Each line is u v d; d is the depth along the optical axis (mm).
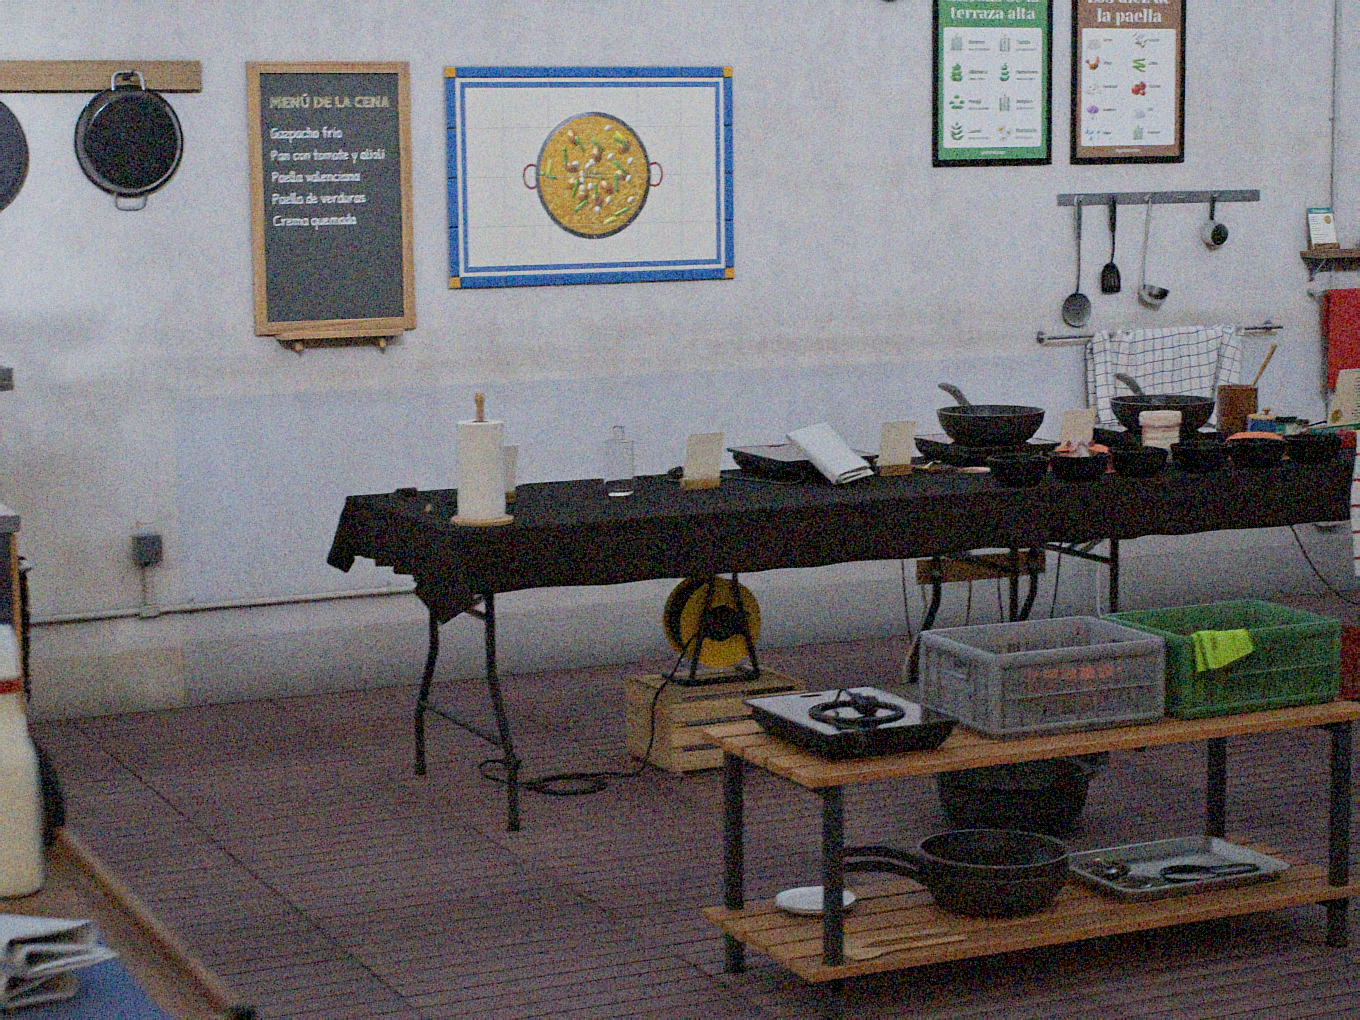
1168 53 9342
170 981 2538
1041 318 9258
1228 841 5848
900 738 5171
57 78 7729
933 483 7232
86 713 8006
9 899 2819
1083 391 9365
